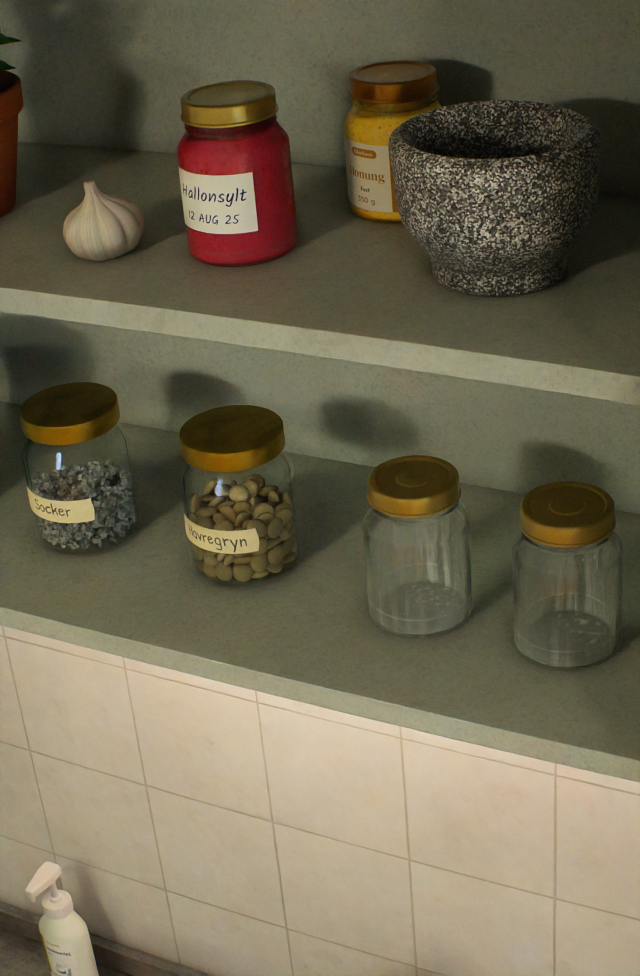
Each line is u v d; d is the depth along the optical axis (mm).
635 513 1279
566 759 1051
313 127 1246
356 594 1213
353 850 1628
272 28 1220
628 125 1130
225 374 1399
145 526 1319
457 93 1178
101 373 1462
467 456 1326
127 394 1460
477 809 1524
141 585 1245
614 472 1270
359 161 1126
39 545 1306
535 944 1576
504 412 1290
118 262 1116
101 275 1099
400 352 976
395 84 1095
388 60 1190
